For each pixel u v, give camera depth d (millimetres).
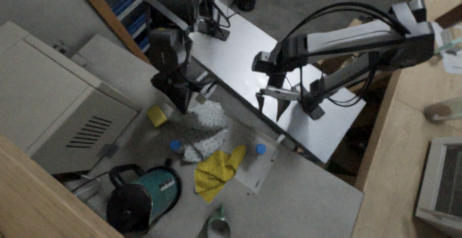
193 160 586
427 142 632
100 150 568
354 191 578
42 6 593
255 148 526
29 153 366
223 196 571
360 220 551
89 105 430
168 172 554
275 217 552
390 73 841
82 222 185
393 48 307
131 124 647
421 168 603
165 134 636
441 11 837
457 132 645
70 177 560
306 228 543
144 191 377
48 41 662
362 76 439
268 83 492
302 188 580
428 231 542
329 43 349
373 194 576
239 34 814
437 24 810
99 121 492
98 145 546
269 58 433
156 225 543
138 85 699
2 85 417
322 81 544
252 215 554
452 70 731
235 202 565
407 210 561
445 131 646
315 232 540
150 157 609
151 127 644
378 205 565
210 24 747
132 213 359
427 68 734
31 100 405
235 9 2011
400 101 685
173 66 262
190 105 673
